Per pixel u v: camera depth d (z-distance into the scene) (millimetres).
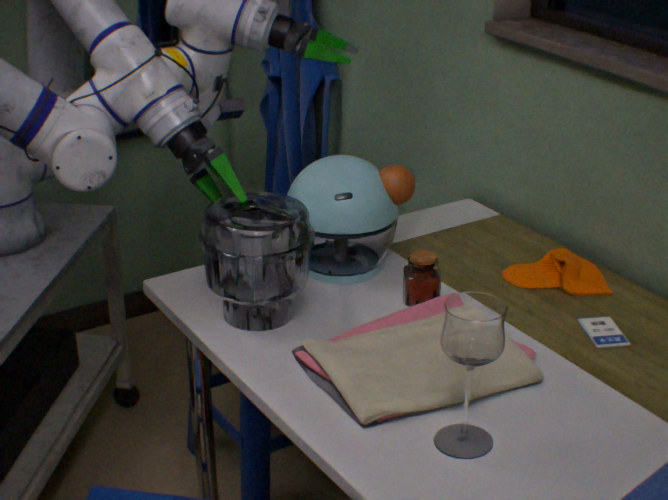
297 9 2438
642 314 1636
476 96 2028
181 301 1671
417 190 2285
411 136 2256
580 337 1566
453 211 2040
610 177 1758
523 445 1306
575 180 1838
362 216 1661
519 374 1429
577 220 1858
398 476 1246
